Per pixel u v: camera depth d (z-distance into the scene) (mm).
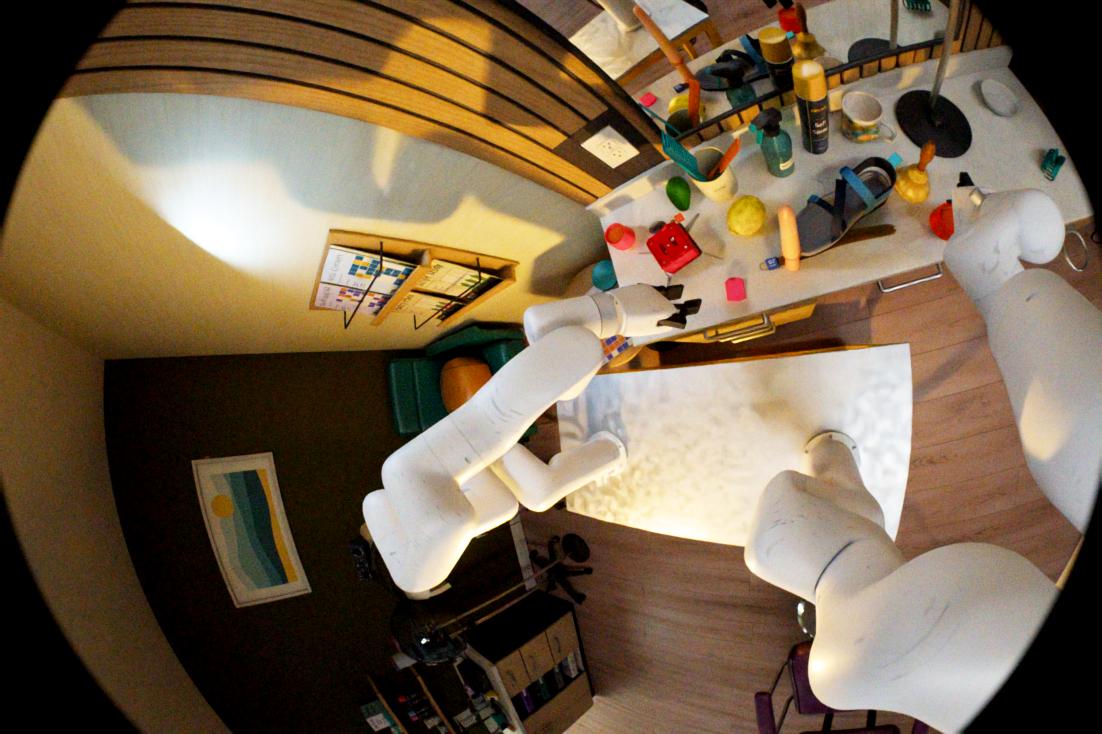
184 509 828
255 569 1007
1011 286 55
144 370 805
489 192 667
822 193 424
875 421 375
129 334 577
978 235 98
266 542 1115
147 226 294
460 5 208
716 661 1179
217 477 1025
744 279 569
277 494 1247
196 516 869
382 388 1895
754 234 542
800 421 482
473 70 316
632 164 606
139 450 706
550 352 364
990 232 85
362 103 316
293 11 129
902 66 170
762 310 548
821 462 366
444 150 499
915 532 620
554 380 352
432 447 342
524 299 1523
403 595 937
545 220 841
